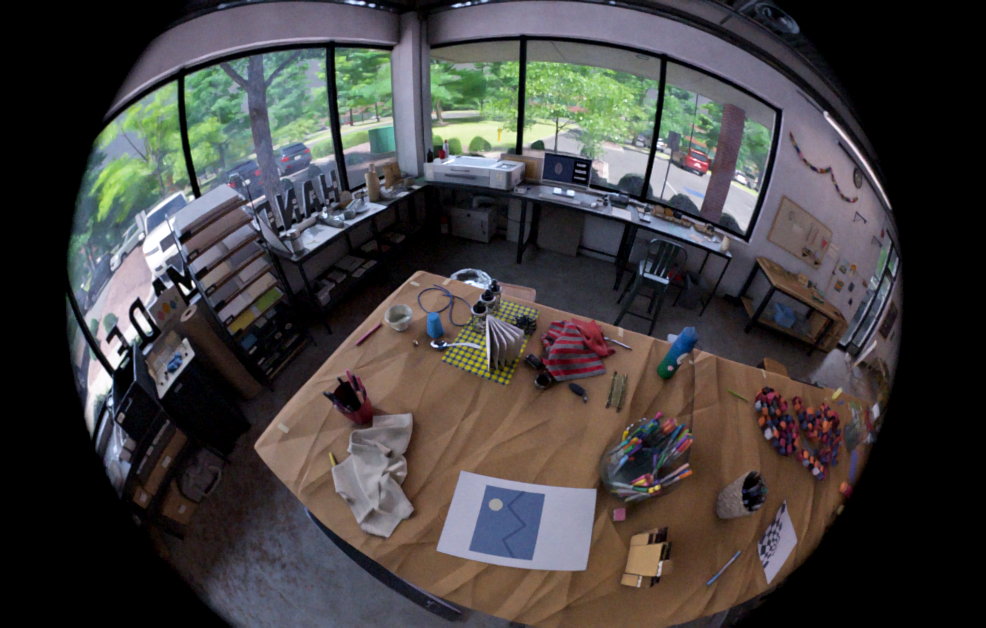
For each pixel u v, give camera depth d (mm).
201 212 935
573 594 358
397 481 647
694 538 396
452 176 2891
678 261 2852
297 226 2054
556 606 332
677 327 2375
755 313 2077
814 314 1769
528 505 609
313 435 734
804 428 491
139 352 634
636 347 1080
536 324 1203
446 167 2876
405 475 667
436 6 2003
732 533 337
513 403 897
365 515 542
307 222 2141
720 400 799
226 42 587
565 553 474
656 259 1861
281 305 1940
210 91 7658
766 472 459
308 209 2243
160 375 733
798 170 1262
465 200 3715
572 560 452
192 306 1106
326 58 1656
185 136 773
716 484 526
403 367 1007
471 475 689
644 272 1991
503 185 2746
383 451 698
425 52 2466
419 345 1098
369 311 2547
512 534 538
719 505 442
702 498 505
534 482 669
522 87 2495
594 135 6649
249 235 1317
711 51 1178
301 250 1798
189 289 1199
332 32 1424
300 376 1879
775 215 1775
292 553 757
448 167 2866
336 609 521
